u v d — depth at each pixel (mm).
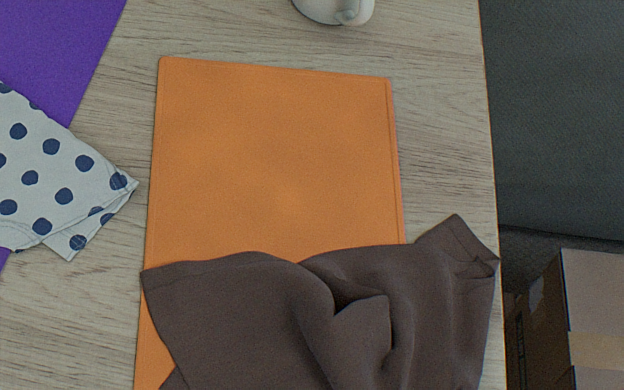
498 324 814
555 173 1494
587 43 1297
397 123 940
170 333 809
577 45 1304
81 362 799
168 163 912
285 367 779
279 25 1013
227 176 903
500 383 782
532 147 1468
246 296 818
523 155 1484
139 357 800
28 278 845
